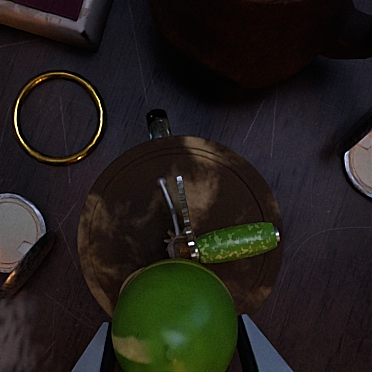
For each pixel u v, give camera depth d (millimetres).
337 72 384
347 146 332
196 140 270
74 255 384
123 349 118
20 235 378
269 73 301
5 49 387
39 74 381
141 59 386
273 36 254
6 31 388
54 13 337
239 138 384
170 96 385
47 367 382
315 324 380
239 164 270
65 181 385
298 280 381
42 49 387
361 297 380
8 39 387
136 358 114
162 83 385
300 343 380
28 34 387
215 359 116
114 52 386
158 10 291
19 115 382
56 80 386
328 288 380
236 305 268
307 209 382
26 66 387
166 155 270
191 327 112
